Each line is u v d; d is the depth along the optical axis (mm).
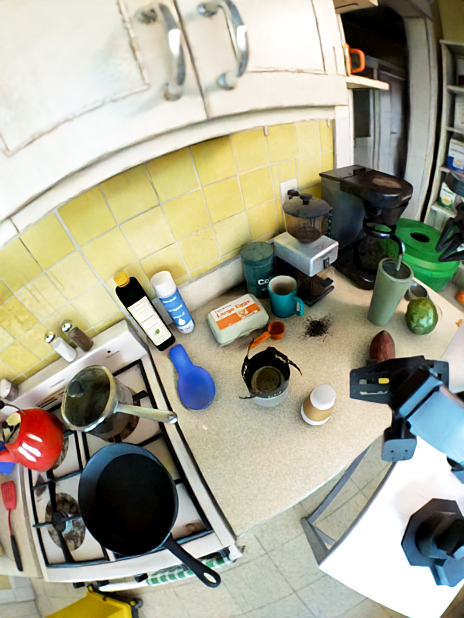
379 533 304
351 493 838
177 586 614
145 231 514
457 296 1236
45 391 536
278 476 361
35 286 435
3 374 490
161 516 323
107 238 474
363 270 615
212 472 392
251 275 629
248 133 469
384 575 210
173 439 466
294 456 381
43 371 544
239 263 698
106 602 426
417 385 147
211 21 98
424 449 407
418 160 945
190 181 490
